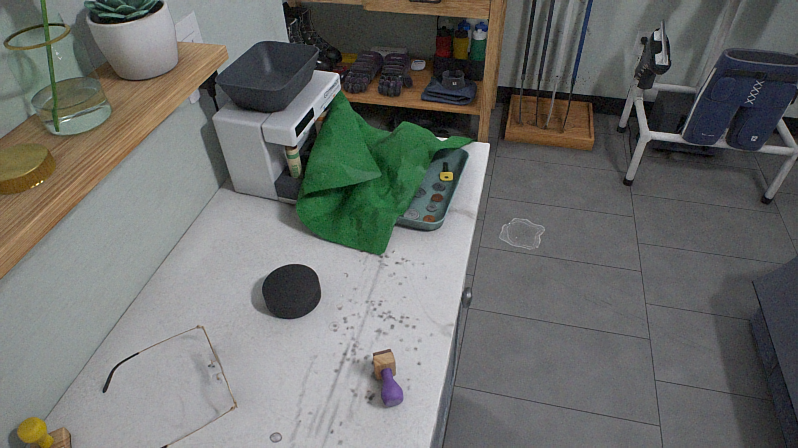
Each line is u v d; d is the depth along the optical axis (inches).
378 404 22.79
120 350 25.07
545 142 97.00
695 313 68.43
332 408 22.70
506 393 60.76
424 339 25.23
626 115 97.37
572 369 62.85
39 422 20.07
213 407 22.82
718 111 73.29
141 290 27.99
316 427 22.07
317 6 103.93
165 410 22.74
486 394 60.73
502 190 88.00
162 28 20.69
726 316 67.93
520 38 98.68
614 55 96.55
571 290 71.85
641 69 84.97
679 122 93.53
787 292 55.97
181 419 22.42
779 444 55.25
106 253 24.99
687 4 87.41
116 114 19.60
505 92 107.14
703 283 72.16
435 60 97.67
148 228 27.83
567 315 68.76
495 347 65.42
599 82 100.89
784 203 84.11
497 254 77.17
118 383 23.75
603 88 101.54
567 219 82.40
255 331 25.77
